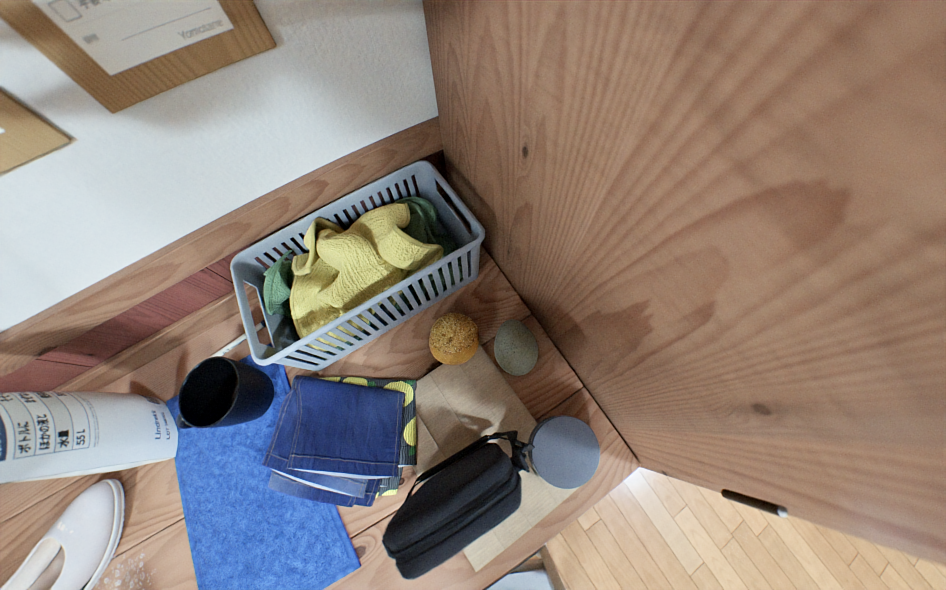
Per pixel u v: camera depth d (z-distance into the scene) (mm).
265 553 313
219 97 248
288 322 417
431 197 485
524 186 288
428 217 469
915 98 63
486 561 312
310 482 337
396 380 401
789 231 106
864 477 117
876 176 76
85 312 304
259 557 311
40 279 264
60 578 262
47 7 149
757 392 154
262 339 440
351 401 373
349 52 282
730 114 105
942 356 79
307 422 366
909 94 64
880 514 116
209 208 323
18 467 216
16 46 156
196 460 358
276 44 243
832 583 819
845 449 120
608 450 366
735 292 141
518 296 466
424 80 354
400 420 369
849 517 131
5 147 181
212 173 296
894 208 76
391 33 289
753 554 875
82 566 277
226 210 338
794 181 97
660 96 127
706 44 99
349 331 384
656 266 185
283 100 284
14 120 175
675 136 131
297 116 304
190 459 358
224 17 204
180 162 269
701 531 918
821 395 121
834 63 73
